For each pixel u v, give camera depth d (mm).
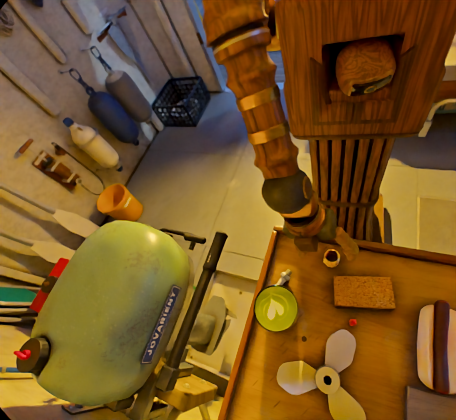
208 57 2288
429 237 1376
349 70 475
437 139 1658
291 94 582
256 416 455
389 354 447
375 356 451
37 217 1654
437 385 374
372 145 690
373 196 909
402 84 496
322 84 537
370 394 426
